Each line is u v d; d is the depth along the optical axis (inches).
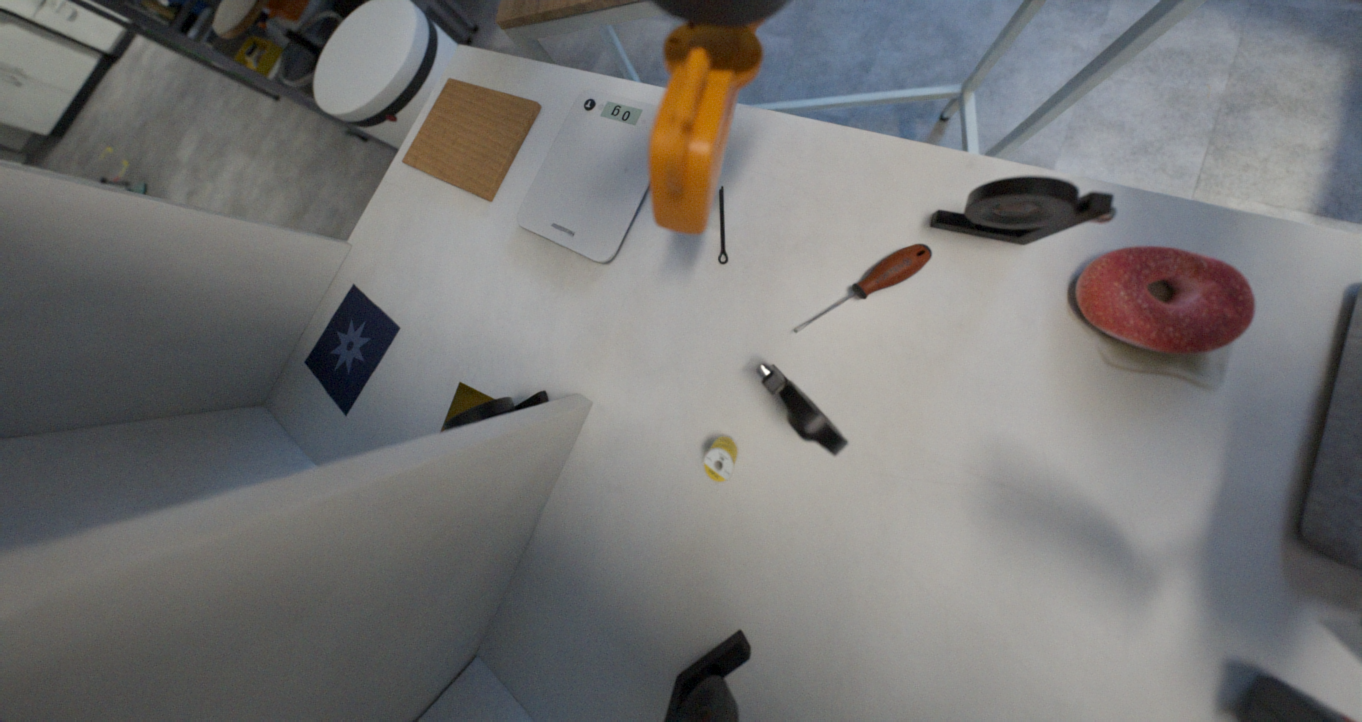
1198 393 9.13
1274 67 32.84
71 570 3.64
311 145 77.96
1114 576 8.81
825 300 12.29
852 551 10.44
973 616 9.37
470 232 17.99
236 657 5.26
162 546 4.14
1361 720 7.33
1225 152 32.43
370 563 6.87
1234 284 8.77
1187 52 35.08
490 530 10.48
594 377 14.13
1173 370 9.36
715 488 11.90
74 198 12.41
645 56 55.68
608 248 14.54
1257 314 9.16
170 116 104.09
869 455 10.87
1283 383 8.74
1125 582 8.73
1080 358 9.97
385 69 27.08
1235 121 32.74
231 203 82.10
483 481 9.22
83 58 124.86
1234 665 7.96
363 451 16.67
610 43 33.72
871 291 11.30
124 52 129.70
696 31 7.59
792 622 10.45
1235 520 8.45
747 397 12.29
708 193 6.64
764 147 14.34
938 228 11.76
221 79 99.80
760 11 5.50
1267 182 31.12
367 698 8.32
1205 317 8.70
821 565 10.57
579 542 12.79
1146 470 9.08
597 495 13.00
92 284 13.36
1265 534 8.27
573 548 12.80
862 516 10.56
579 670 11.81
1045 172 11.28
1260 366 8.92
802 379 11.91
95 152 114.83
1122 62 19.47
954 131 39.69
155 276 14.60
